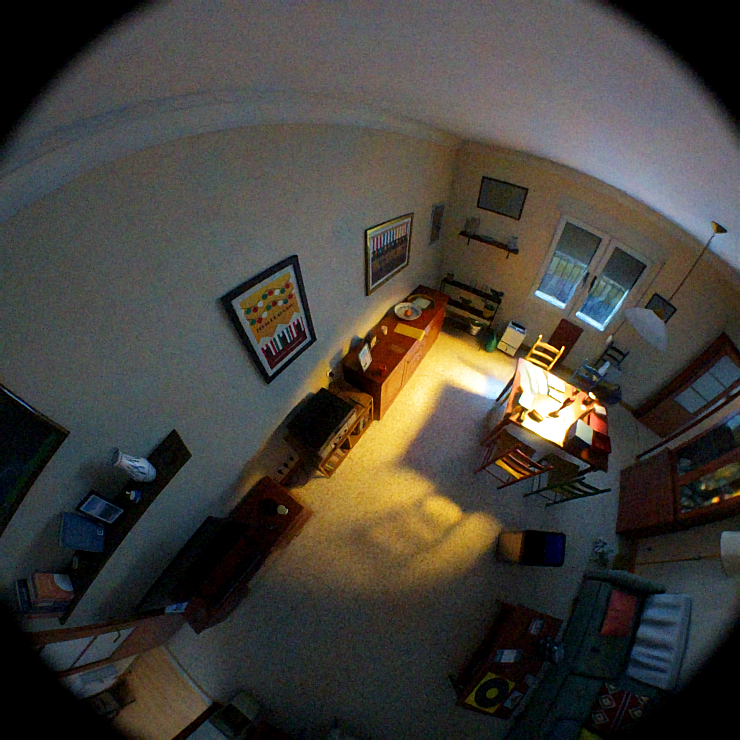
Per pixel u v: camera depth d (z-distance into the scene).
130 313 0.532
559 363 3.014
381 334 2.318
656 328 0.801
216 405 1.085
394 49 0.226
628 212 1.258
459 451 2.397
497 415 2.667
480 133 1.169
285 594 1.457
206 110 0.334
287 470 2.124
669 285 1.321
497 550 1.684
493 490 2.100
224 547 1.166
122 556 0.625
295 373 1.611
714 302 0.907
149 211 0.429
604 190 1.289
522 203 2.016
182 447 0.819
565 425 1.737
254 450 1.539
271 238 0.932
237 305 0.949
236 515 1.485
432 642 1.186
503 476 2.187
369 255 1.661
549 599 1.275
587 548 1.519
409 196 1.716
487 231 2.552
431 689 0.856
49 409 0.311
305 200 0.960
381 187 1.365
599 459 1.489
